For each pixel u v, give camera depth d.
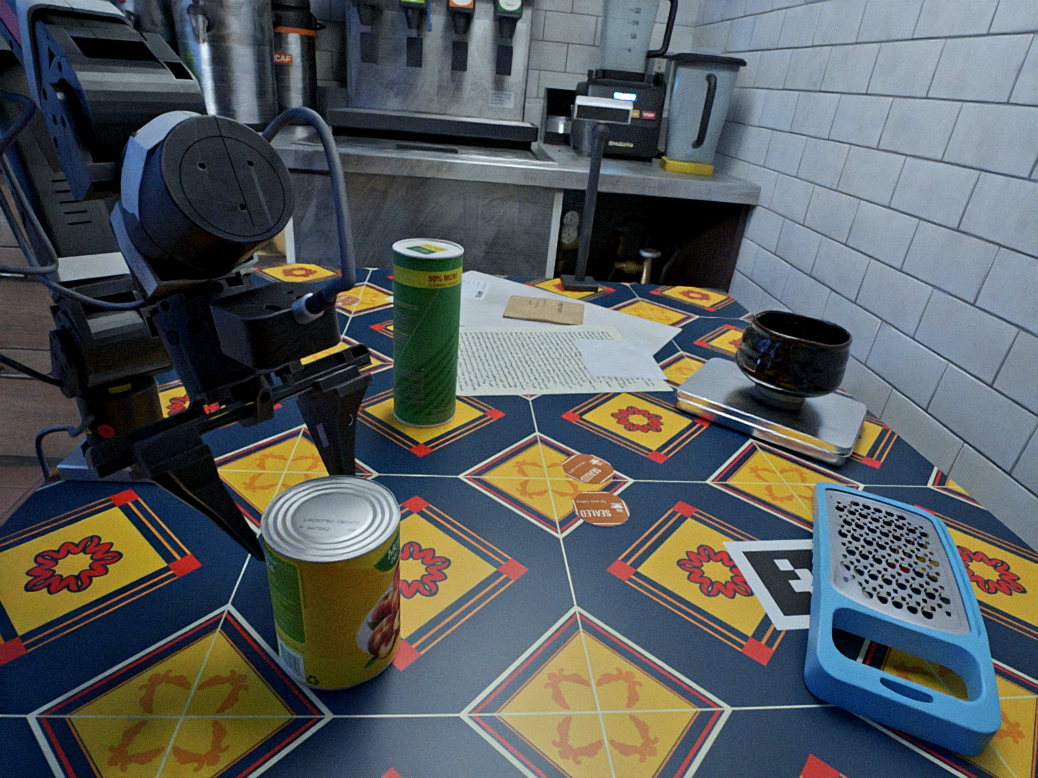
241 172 0.285
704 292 1.146
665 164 1.447
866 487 0.598
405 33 1.622
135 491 0.500
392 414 0.647
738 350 0.708
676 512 0.538
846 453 0.619
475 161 1.296
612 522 0.517
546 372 0.771
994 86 0.749
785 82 1.264
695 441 0.651
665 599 0.444
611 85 1.526
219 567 0.434
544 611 0.425
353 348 0.411
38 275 0.428
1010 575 0.497
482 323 0.903
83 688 0.342
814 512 0.526
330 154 0.260
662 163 1.490
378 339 0.820
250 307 0.278
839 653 0.378
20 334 1.418
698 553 0.492
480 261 1.422
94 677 0.349
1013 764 0.347
